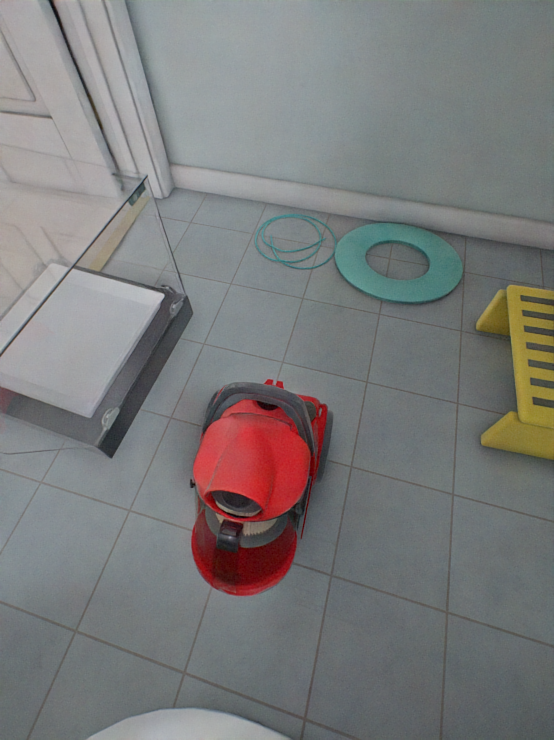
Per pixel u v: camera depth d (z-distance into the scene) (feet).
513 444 2.531
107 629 2.182
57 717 1.995
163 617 2.204
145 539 2.415
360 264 3.456
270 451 1.860
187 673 2.073
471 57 2.636
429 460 2.622
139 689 2.044
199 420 2.811
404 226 3.692
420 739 1.919
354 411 2.817
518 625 2.144
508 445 2.559
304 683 2.040
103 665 2.100
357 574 2.289
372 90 2.962
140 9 2.945
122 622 2.197
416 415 2.789
